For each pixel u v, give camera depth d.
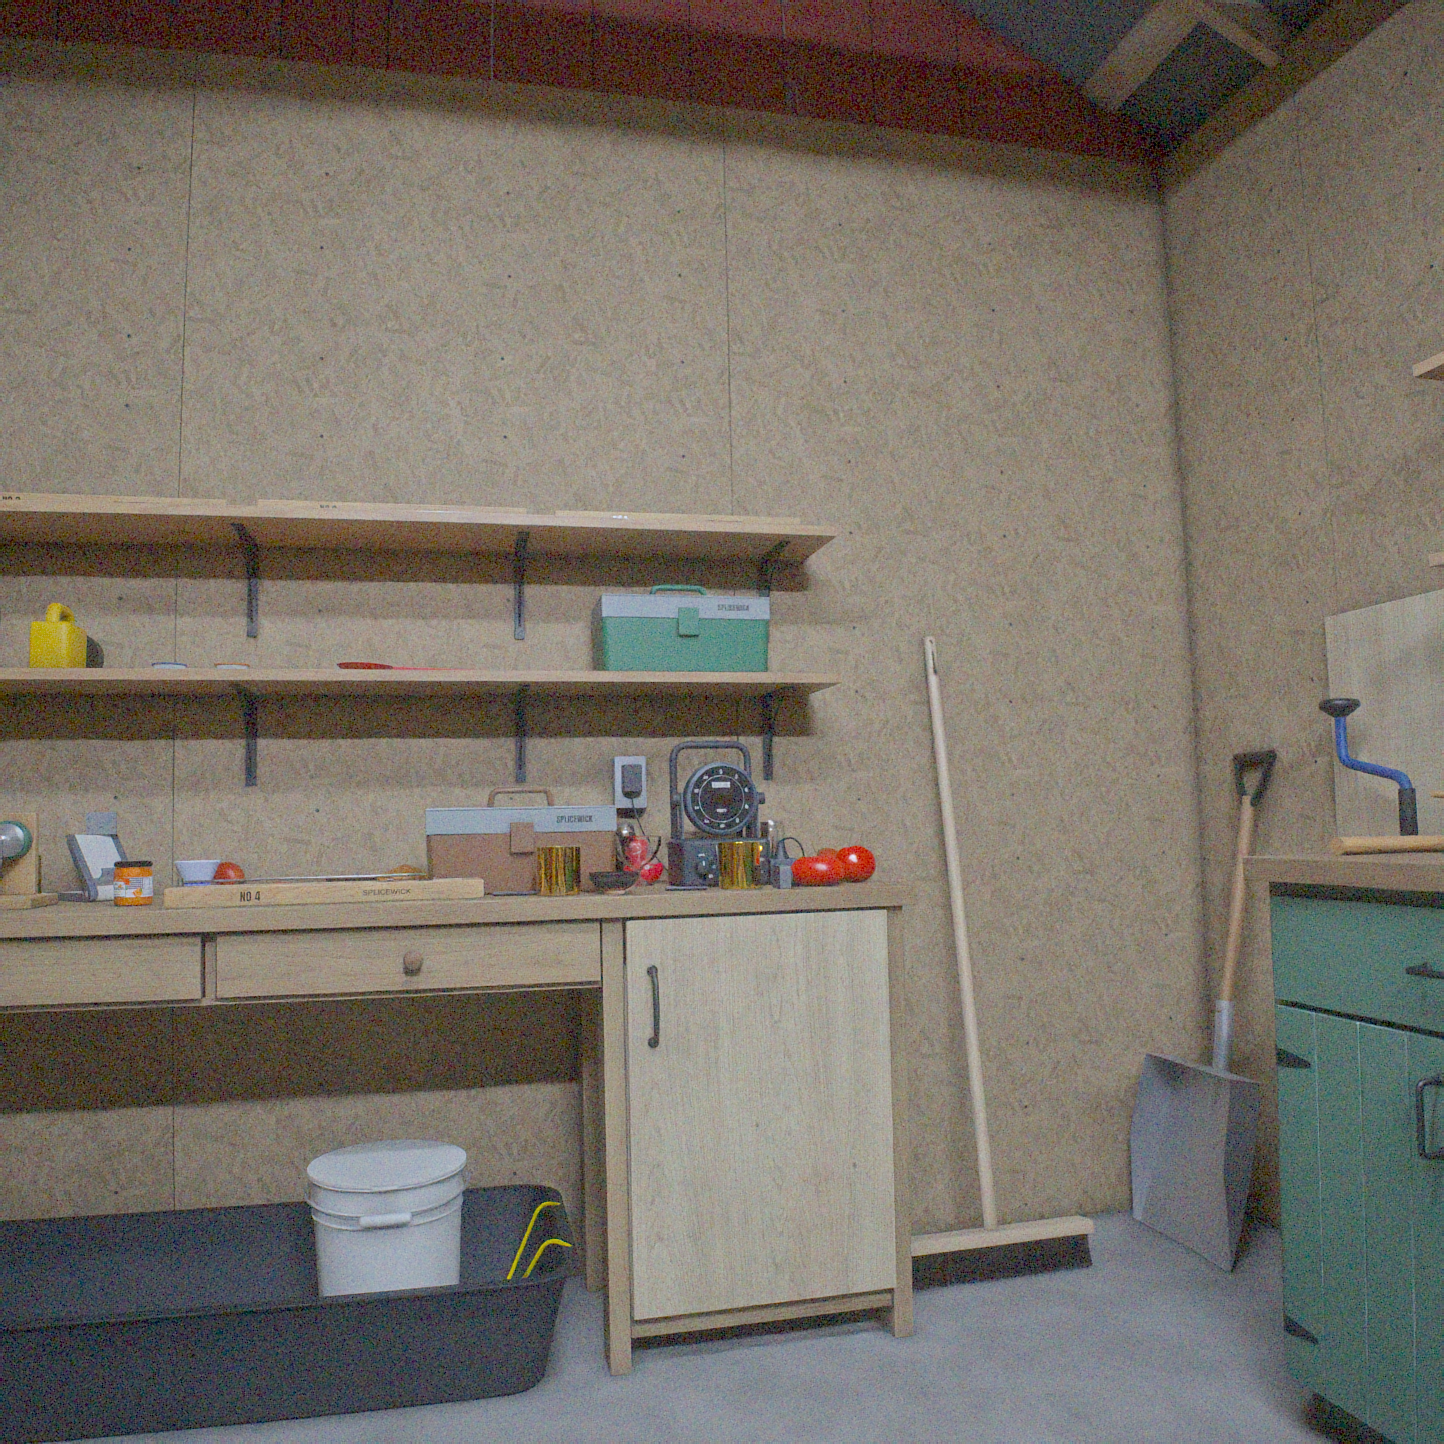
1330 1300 1.602
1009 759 2.759
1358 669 2.315
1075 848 2.782
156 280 2.390
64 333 2.339
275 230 2.455
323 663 2.412
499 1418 1.833
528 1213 2.349
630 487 2.595
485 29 2.599
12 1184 2.196
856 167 2.789
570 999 2.477
